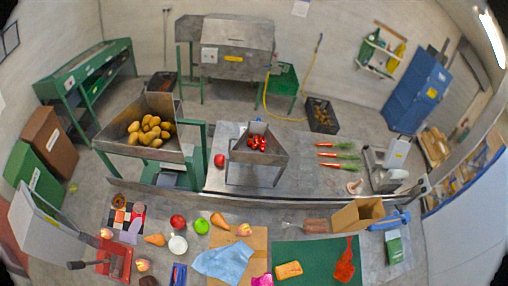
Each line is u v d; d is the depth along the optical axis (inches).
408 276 54.17
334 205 40.68
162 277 27.65
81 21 56.48
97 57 63.36
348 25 86.15
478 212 32.22
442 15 52.83
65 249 33.56
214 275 29.66
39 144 37.50
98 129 81.88
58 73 52.44
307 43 99.96
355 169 50.72
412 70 93.60
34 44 27.35
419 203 83.76
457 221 46.32
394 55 90.02
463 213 43.46
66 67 57.62
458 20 40.59
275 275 31.72
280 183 45.56
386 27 79.78
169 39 97.11
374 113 132.06
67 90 48.00
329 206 41.02
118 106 94.53
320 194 45.13
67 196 55.18
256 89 120.54
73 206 53.82
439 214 62.04
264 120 103.74
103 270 18.70
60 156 52.75
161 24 88.12
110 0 65.41
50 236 27.12
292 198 39.80
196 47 103.39
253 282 30.18
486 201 28.12
